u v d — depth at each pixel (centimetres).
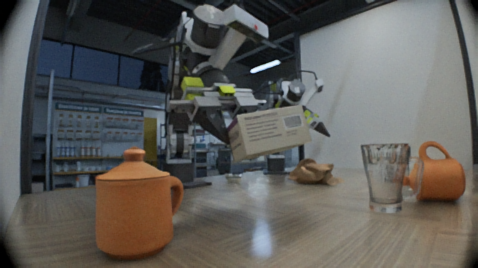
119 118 528.7
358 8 126.8
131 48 855.4
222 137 36.7
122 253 21.6
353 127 131.5
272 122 33.7
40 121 639.2
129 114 559.5
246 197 55.0
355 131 130.6
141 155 26.0
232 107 41.5
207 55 43.6
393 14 115.3
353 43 132.0
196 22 37.0
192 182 75.9
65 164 434.6
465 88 92.1
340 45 137.9
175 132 74.7
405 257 21.1
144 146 660.2
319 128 80.7
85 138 476.5
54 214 37.7
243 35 39.2
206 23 36.3
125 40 839.3
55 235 27.7
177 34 49.0
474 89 86.0
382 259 21.3
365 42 126.9
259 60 1213.1
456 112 95.2
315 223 34.3
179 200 32.1
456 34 93.7
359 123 129.1
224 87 39.5
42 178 634.6
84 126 487.8
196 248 26.0
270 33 894.4
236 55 1033.8
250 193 60.1
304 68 156.2
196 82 37.8
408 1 109.3
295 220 36.1
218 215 39.9
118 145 542.7
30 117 56.9
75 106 474.4
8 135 34.1
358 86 129.8
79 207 44.0
